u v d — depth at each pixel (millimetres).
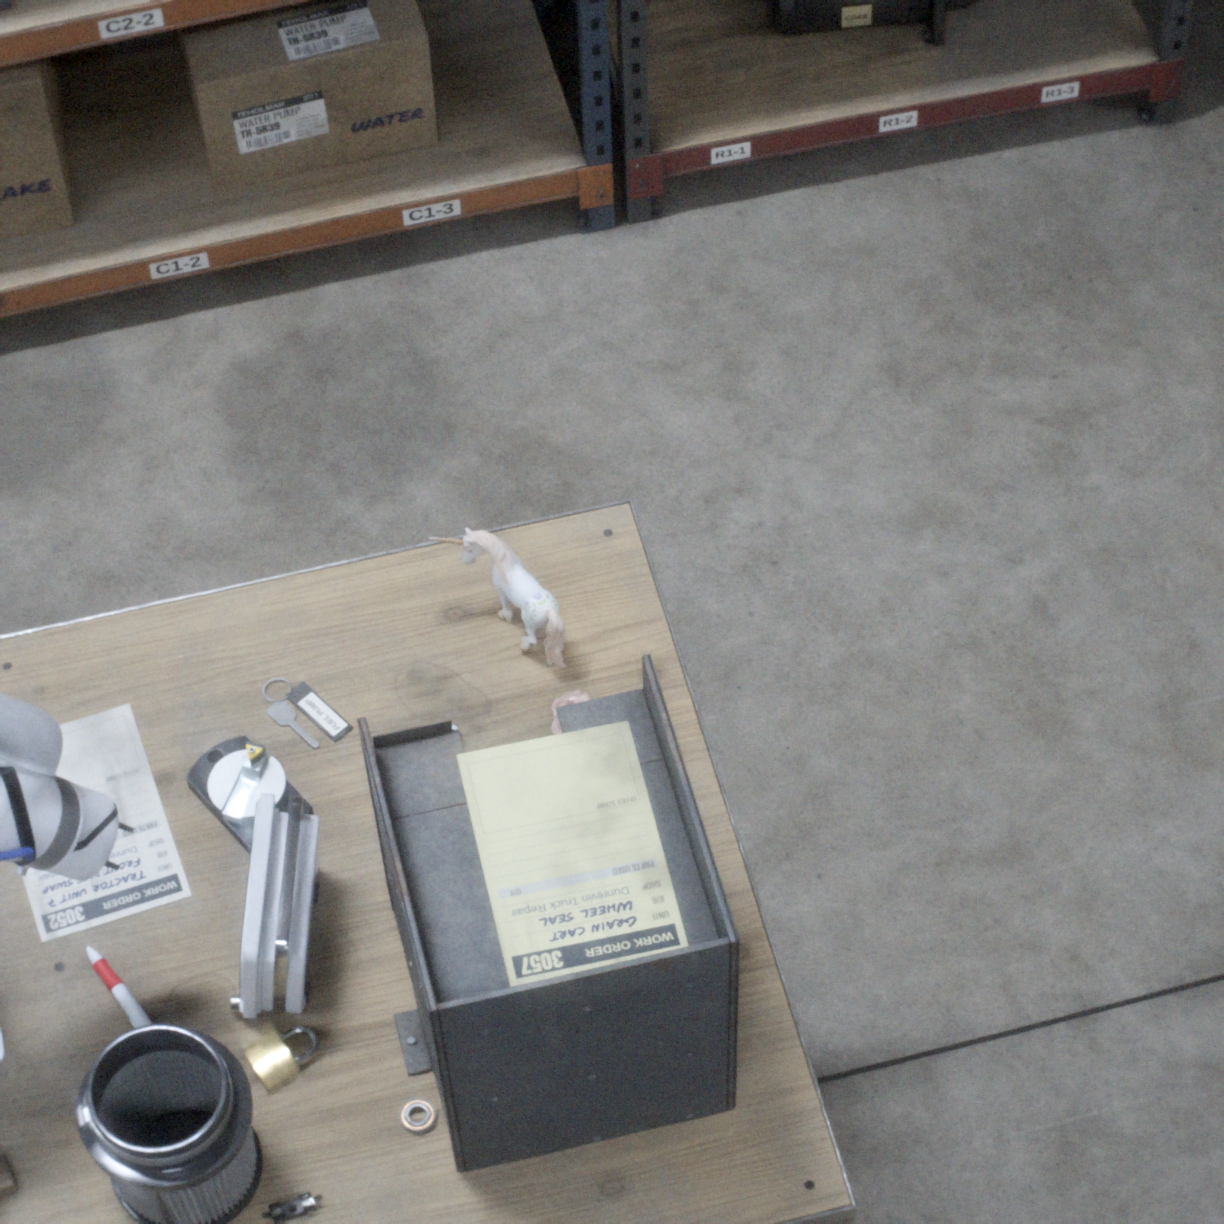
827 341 4165
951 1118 3475
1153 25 4526
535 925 2274
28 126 3965
